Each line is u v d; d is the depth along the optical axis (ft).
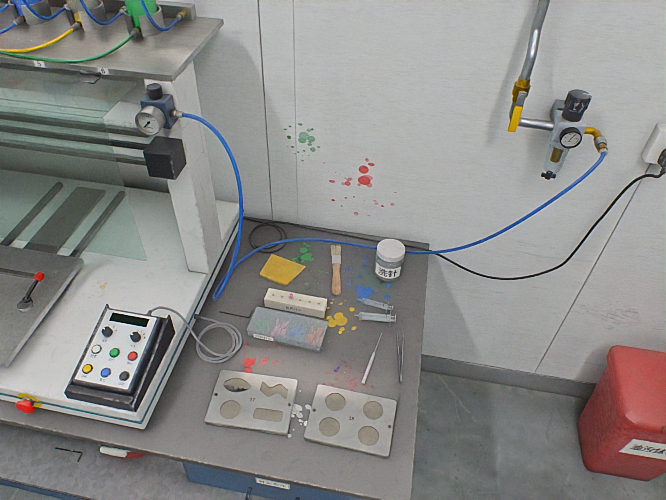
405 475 3.377
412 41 3.700
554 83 3.714
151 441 3.492
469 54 3.687
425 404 6.131
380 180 4.594
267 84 4.150
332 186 4.740
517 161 4.206
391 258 4.412
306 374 3.903
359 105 4.127
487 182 4.399
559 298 5.177
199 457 3.424
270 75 4.091
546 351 5.792
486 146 4.166
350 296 4.471
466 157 4.270
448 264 5.141
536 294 5.199
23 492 5.270
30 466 5.007
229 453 3.449
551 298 5.198
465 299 5.442
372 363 3.990
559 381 6.091
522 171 4.261
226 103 4.343
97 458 5.088
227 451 3.459
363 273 4.671
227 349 4.044
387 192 4.670
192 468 3.730
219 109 4.396
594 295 5.061
